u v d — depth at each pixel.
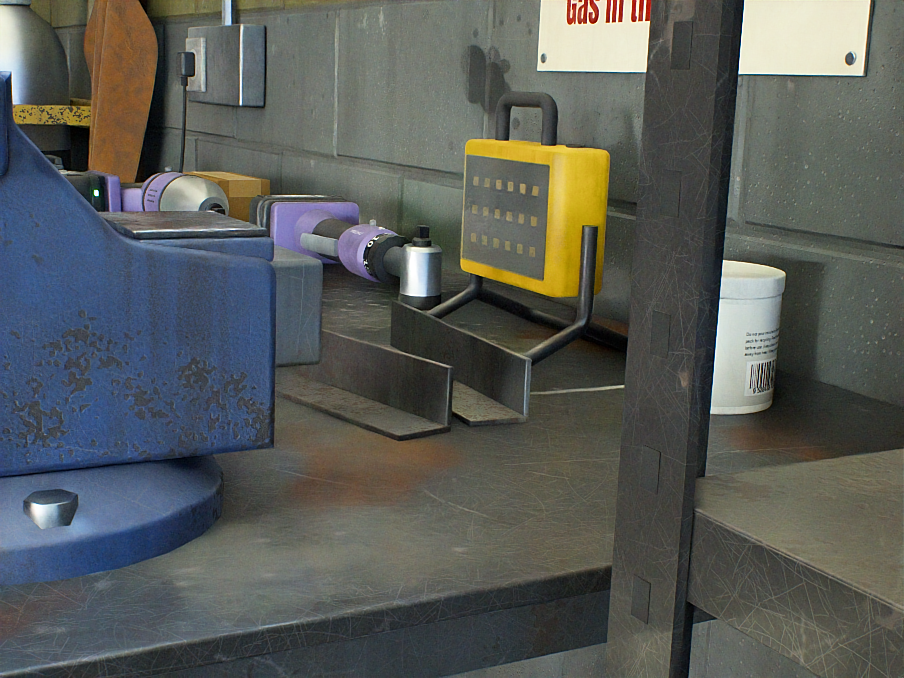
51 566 0.508
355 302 1.185
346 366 0.821
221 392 0.576
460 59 1.376
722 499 0.461
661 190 0.444
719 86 0.417
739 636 1.032
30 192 0.519
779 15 0.943
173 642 0.459
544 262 0.944
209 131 2.139
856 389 0.906
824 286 0.927
